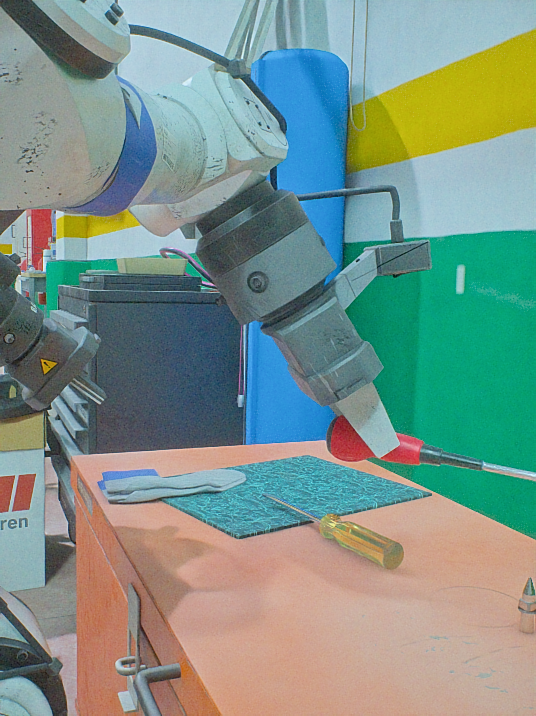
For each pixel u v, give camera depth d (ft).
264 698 1.917
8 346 3.010
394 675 2.045
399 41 4.933
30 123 1.036
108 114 1.128
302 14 6.312
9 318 2.983
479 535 3.191
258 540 3.063
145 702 2.007
